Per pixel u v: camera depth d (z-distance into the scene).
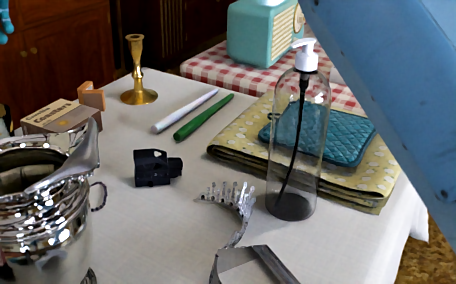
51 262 0.451
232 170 0.800
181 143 0.875
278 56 1.236
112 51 2.502
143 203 0.713
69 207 0.454
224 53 1.318
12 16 1.900
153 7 2.745
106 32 2.421
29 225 0.425
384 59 0.244
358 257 0.622
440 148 0.233
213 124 0.944
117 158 0.824
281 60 1.281
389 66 0.243
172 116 0.929
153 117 0.965
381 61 0.245
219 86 1.199
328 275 0.593
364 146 0.783
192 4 3.039
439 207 0.252
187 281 0.579
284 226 0.675
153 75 1.164
